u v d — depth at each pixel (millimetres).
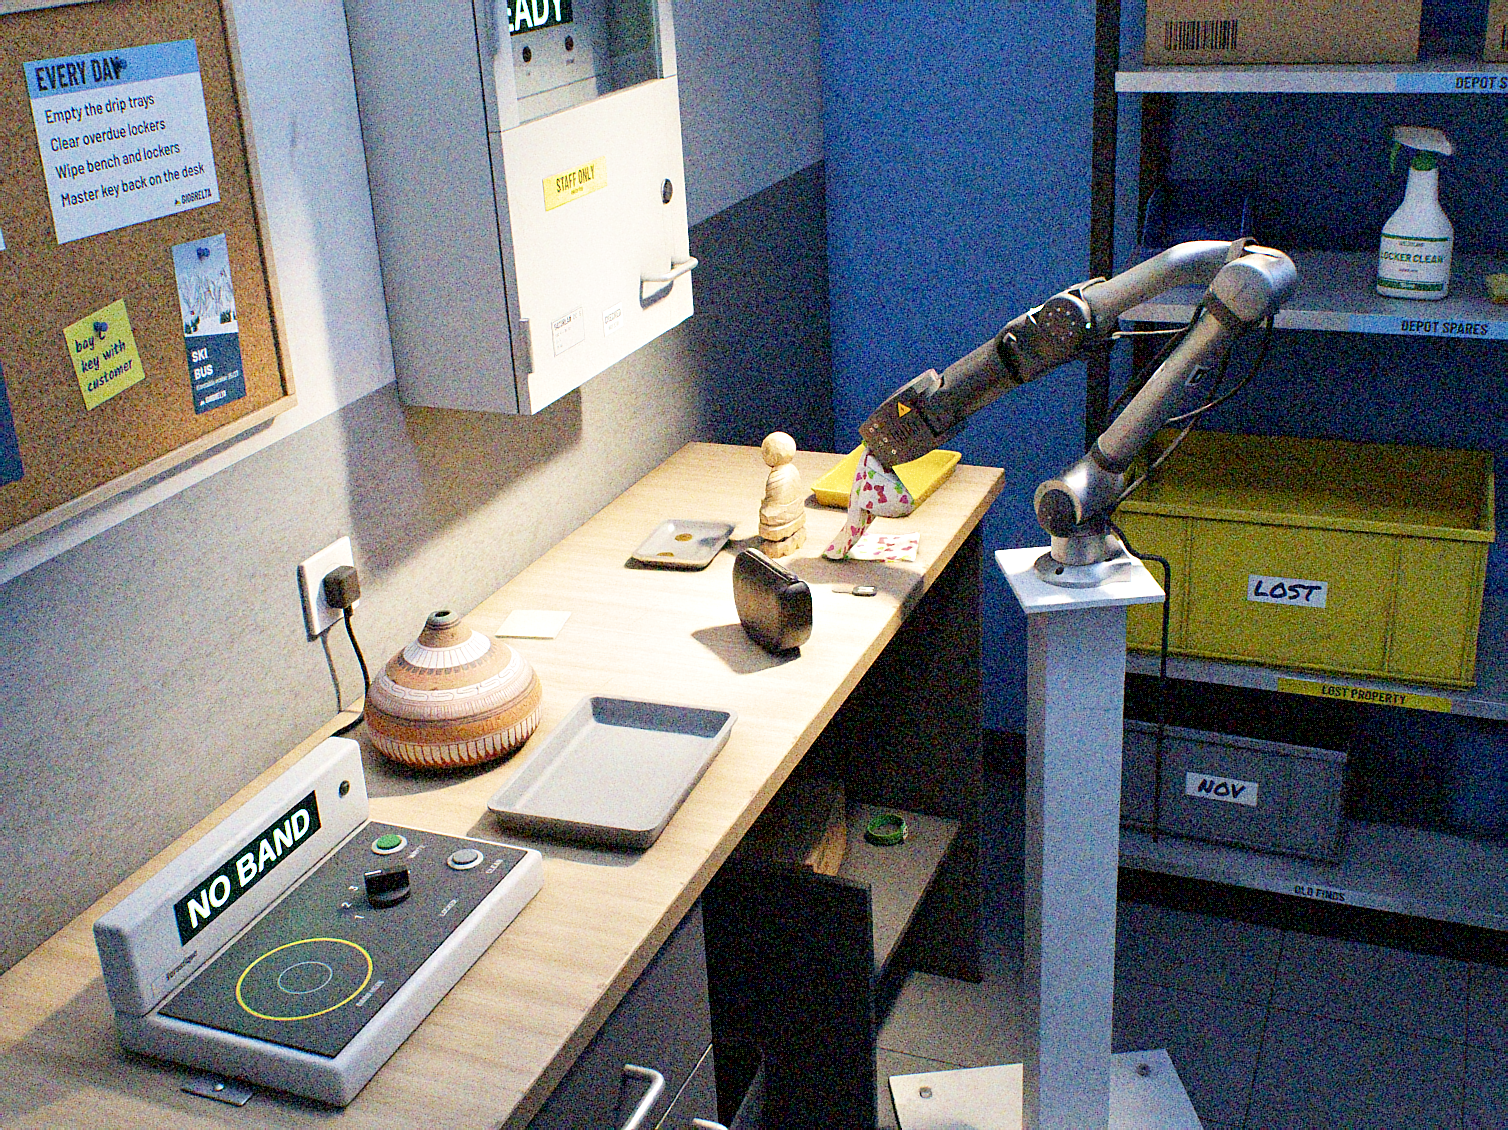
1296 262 2772
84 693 1548
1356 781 3115
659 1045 1576
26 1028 1418
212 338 1628
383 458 1944
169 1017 1357
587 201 1966
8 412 1408
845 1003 2367
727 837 1649
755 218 2878
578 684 1949
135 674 1607
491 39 1736
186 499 1646
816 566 2228
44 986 1470
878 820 2757
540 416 2270
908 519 2363
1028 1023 2390
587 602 2159
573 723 1815
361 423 1898
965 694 2674
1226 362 1990
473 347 1894
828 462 2595
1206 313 1850
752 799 1701
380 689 1775
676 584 2197
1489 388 2862
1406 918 2989
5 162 1379
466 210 1830
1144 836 3018
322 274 1806
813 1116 2472
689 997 1631
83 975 1482
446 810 1707
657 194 2132
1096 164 2533
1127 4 2846
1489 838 2956
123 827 1613
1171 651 2805
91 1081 1351
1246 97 2831
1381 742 3175
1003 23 2935
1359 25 2407
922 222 3126
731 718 1791
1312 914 3014
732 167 2769
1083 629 2081
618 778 1740
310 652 1855
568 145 1912
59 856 1540
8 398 1406
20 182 1395
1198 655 2797
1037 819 2219
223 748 1737
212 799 1729
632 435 2531
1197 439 3032
